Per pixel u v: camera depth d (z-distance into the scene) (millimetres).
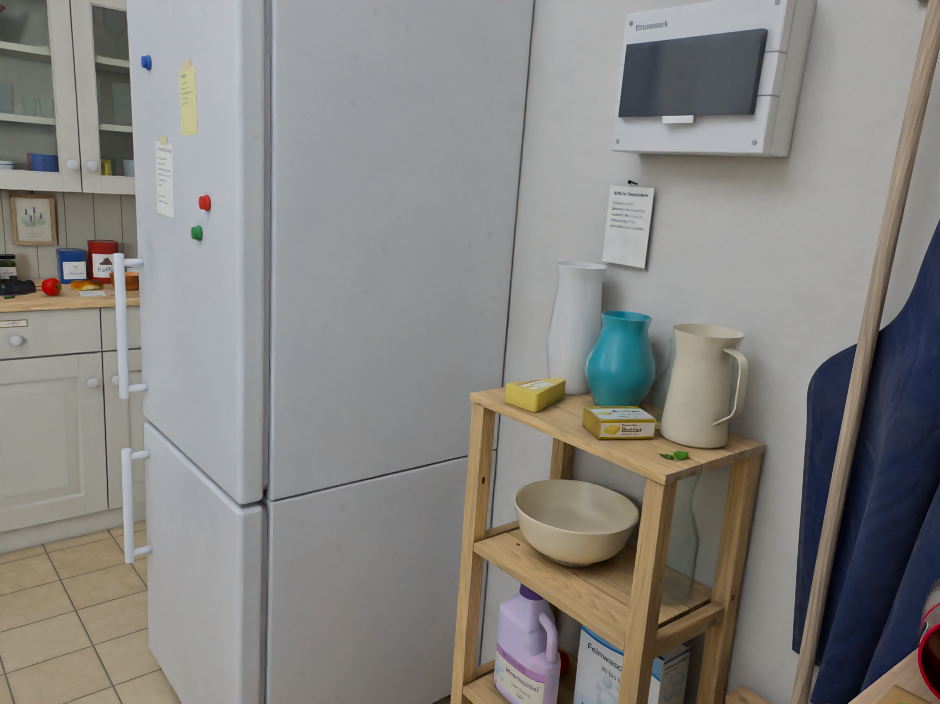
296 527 1510
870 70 1100
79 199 2783
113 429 2616
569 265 1495
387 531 1662
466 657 1544
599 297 1442
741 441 1267
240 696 1519
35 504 2518
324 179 1379
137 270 2838
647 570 1145
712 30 1197
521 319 1721
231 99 1269
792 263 1213
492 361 1748
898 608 1041
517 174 1669
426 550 1750
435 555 1772
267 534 1488
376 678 1740
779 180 1218
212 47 1308
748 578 1329
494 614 1902
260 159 1296
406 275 1541
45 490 2527
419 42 1441
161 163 1573
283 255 1361
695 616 1284
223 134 1309
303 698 1619
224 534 1492
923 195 1061
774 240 1233
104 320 2519
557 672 1464
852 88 1121
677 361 1227
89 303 2462
